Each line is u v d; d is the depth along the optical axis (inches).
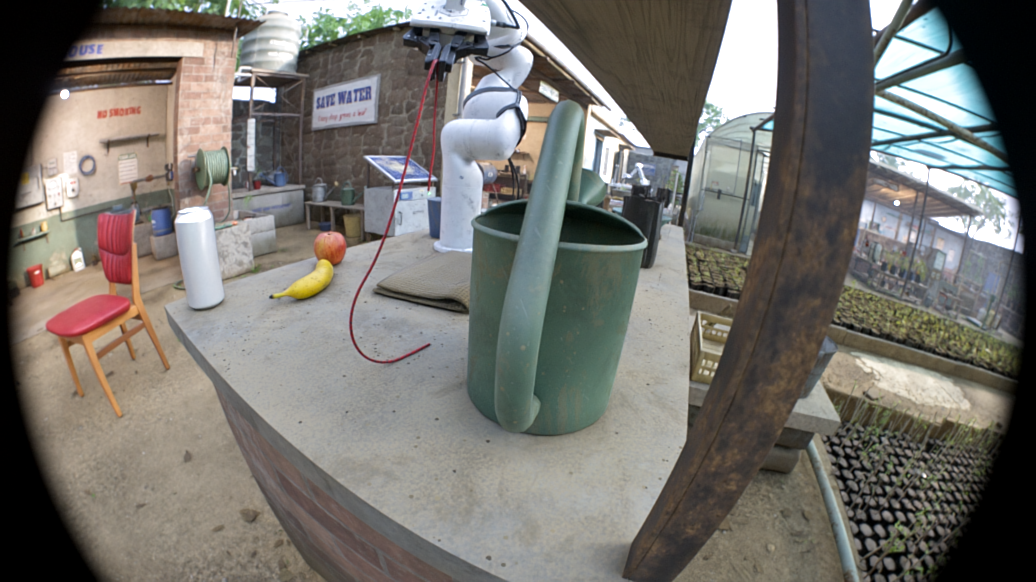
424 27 14.17
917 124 78.71
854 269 226.98
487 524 8.04
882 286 185.52
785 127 3.45
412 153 155.99
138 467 29.15
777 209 3.68
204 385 50.97
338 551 17.34
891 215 411.95
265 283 21.59
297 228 183.20
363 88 156.11
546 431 11.37
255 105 172.21
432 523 7.87
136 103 99.49
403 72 144.93
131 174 111.03
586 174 21.19
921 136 87.57
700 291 113.74
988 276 204.40
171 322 15.92
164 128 121.42
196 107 82.77
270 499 21.97
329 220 194.51
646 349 17.96
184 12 55.50
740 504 39.56
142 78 98.89
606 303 10.03
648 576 6.17
